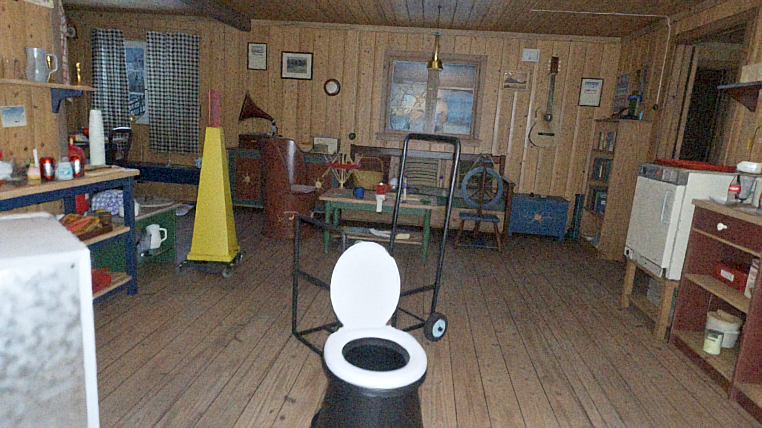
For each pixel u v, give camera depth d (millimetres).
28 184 2114
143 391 1966
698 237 2617
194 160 5645
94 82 5716
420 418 1625
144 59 5805
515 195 5285
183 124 5723
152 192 6054
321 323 2722
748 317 2119
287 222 4435
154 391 1971
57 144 2790
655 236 2850
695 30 3678
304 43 5499
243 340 2459
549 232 5184
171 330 2514
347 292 1808
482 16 4578
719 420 2038
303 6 4684
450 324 2828
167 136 5759
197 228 3331
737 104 3109
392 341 1760
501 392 2139
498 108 5411
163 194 6027
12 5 2410
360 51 5453
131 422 1770
